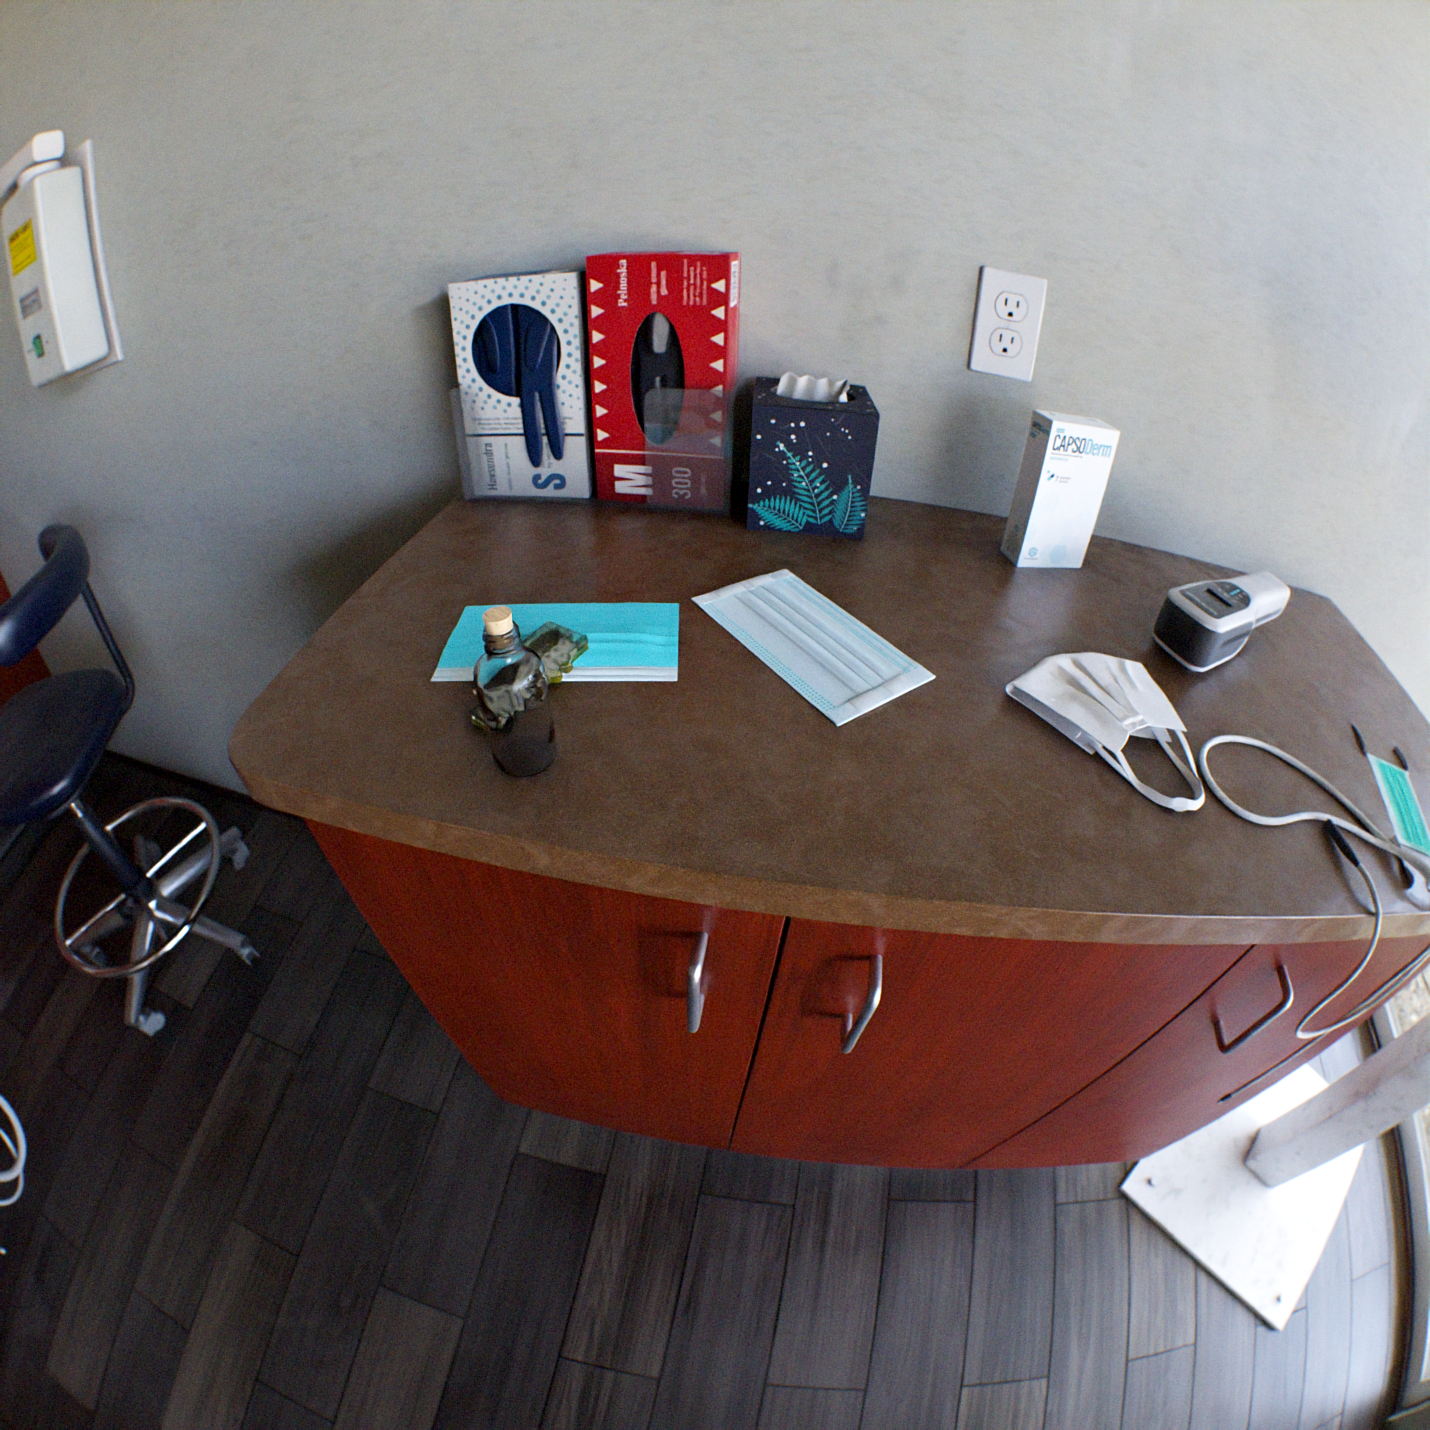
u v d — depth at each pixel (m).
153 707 1.292
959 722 0.418
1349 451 0.489
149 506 0.894
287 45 0.409
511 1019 0.607
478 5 0.396
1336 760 0.379
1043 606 0.535
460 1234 0.783
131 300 0.640
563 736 0.406
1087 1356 0.561
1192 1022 0.420
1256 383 0.494
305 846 1.363
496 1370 0.613
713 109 0.465
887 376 0.616
